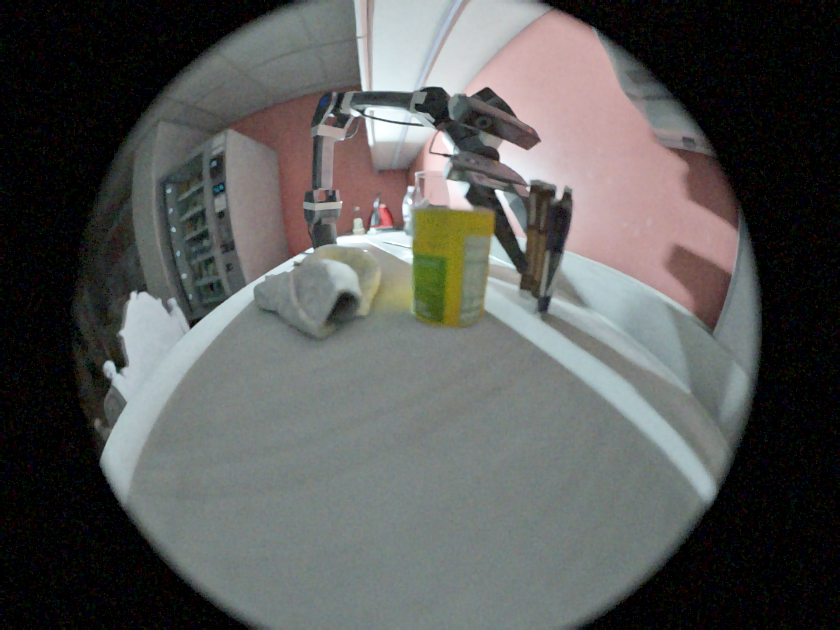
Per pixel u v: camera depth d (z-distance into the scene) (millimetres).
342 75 741
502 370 126
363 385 119
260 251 1183
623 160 93
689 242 53
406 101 189
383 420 97
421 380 122
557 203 146
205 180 580
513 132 148
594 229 181
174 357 126
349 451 80
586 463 60
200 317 1045
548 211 135
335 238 466
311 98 931
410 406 105
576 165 167
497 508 54
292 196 1481
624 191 114
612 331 158
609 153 107
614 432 68
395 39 119
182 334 628
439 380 122
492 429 89
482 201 171
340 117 279
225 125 719
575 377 112
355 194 1617
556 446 73
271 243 1338
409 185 1586
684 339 70
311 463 72
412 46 147
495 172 184
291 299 158
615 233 150
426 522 52
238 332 176
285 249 1604
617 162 103
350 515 53
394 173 1570
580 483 53
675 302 85
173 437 54
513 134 151
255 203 1020
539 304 178
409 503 60
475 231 132
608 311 172
